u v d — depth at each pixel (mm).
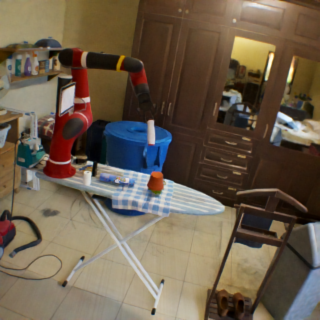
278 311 2138
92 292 2176
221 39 3079
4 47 2941
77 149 4375
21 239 2547
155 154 2982
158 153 2971
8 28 2908
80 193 3472
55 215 2985
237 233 1940
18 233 2610
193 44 3155
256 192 1805
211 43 3115
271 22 2916
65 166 1858
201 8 3006
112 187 1856
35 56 3278
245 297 2320
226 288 2454
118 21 3820
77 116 1786
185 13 3054
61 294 2093
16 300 1943
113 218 3136
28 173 3391
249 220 2032
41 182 3531
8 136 3003
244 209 1869
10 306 1882
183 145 3578
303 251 1960
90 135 3893
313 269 1875
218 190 3691
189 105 3399
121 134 2951
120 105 4226
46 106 4127
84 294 2141
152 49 3257
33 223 2733
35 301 1978
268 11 2883
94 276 2333
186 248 2882
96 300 2112
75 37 4001
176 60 3250
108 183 1894
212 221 3415
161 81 3367
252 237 1929
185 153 3608
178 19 3090
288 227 1866
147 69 3347
